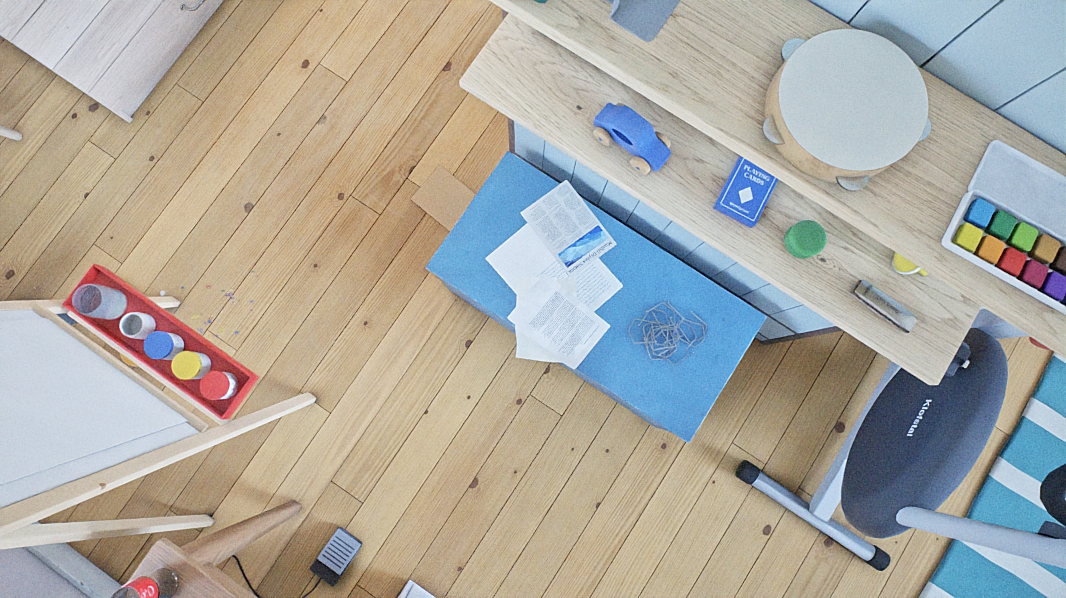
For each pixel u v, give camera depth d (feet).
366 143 7.027
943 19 2.112
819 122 2.162
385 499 6.464
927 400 5.336
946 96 2.311
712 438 6.555
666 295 5.317
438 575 6.354
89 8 5.767
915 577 6.351
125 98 6.721
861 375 6.651
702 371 5.224
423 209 6.900
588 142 3.315
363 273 6.811
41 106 7.092
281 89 7.121
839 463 6.284
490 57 3.385
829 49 2.202
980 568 6.339
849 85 2.182
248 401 6.609
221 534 4.831
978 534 4.166
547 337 5.258
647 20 2.350
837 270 3.215
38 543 3.678
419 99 7.104
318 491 6.474
